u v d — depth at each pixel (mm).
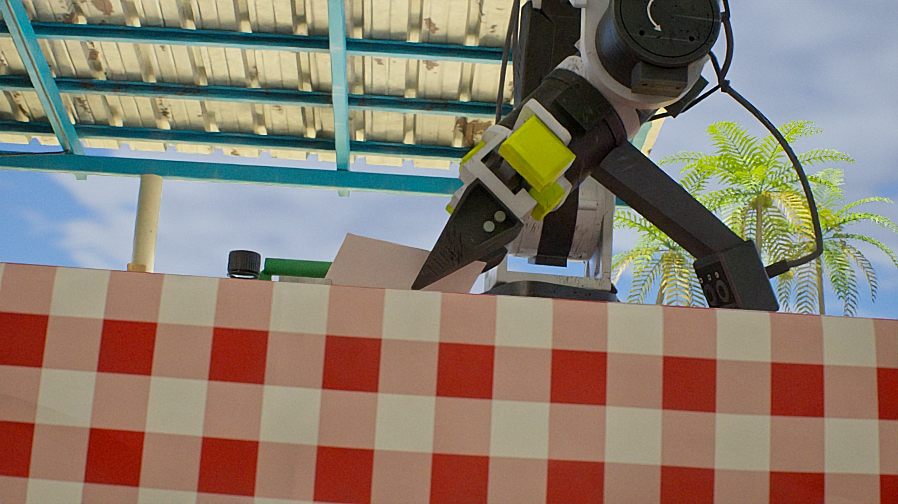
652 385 666
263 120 5752
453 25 4924
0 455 644
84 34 5005
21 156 5721
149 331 664
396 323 671
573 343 671
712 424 664
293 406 658
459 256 765
